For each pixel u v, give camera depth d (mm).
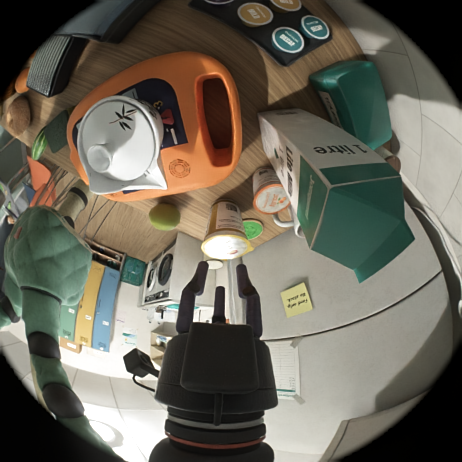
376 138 126
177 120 137
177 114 131
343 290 259
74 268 321
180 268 1644
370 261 69
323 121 119
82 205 474
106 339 1305
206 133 185
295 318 313
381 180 55
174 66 86
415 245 149
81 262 358
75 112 87
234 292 507
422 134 64
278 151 143
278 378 239
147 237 1984
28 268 126
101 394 488
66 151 167
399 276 163
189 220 373
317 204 83
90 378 693
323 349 219
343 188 60
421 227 142
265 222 394
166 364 60
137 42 67
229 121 196
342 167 69
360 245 71
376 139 127
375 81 60
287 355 268
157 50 89
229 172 201
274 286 406
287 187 149
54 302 184
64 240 282
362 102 93
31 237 156
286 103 169
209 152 185
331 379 155
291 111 160
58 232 258
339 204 66
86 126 73
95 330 1259
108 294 1746
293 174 117
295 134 107
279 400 191
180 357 62
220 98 166
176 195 307
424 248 126
